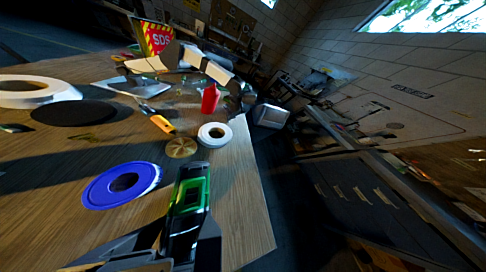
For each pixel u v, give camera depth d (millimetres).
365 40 1440
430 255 542
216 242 73
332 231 902
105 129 307
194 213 115
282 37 2784
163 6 2107
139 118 374
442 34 942
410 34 1104
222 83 344
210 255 69
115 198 178
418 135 926
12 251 149
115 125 326
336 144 1480
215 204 276
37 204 182
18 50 1124
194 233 107
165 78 633
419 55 1026
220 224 252
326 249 857
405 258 597
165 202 243
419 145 925
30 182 195
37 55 1169
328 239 919
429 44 990
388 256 734
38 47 1258
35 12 1791
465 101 787
